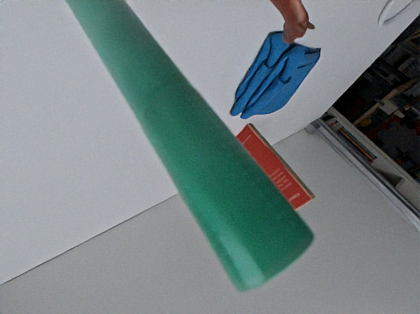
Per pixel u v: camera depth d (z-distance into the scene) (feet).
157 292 0.975
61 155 0.488
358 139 2.720
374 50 1.250
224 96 0.693
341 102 10.879
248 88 0.673
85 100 0.410
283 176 0.911
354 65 1.259
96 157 0.566
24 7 0.260
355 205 1.570
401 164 11.042
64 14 0.287
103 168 0.625
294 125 1.607
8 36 0.272
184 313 0.956
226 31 0.477
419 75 9.203
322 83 1.181
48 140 0.435
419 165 10.115
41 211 0.618
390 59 9.798
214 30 0.455
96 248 1.014
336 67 1.102
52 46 0.309
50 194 0.579
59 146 0.464
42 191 0.550
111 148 0.572
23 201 0.539
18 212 0.562
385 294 1.240
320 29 0.705
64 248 0.938
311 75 0.989
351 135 2.725
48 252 0.874
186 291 1.005
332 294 1.165
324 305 1.123
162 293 0.978
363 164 1.711
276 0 0.275
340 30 0.794
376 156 2.620
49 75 0.338
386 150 11.369
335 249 1.325
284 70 0.619
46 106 0.375
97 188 0.695
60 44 0.312
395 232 1.520
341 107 10.975
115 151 0.593
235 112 0.773
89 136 0.491
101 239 1.040
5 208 0.521
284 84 0.628
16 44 0.283
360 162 1.716
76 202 0.689
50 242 0.812
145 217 1.150
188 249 1.113
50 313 0.850
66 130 0.441
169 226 1.155
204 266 1.086
